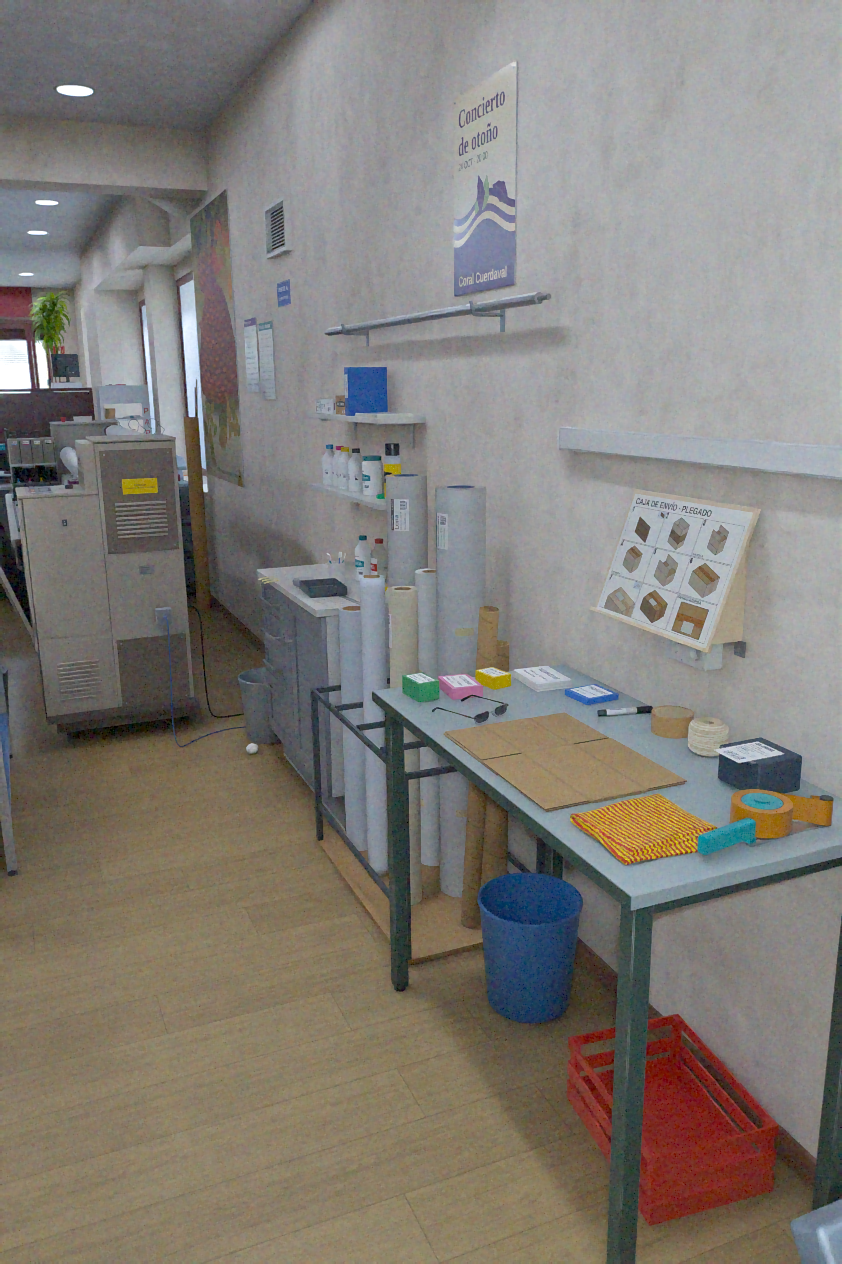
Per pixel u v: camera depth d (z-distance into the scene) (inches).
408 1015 107.63
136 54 192.18
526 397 114.76
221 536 287.46
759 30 75.67
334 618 143.52
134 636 187.73
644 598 91.05
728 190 80.63
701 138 82.90
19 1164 87.84
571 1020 106.37
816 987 81.29
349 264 164.27
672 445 88.43
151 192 255.46
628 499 98.24
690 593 85.65
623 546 95.72
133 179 247.20
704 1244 78.67
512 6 108.23
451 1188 84.50
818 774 78.47
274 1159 87.96
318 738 143.66
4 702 181.10
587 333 101.72
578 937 117.14
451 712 97.34
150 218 307.65
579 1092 95.13
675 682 94.41
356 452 158.79
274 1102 94.92
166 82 210.28
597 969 113.11
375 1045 102.85
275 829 152.97
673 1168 86.02
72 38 182.79
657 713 90.42
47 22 174.57
